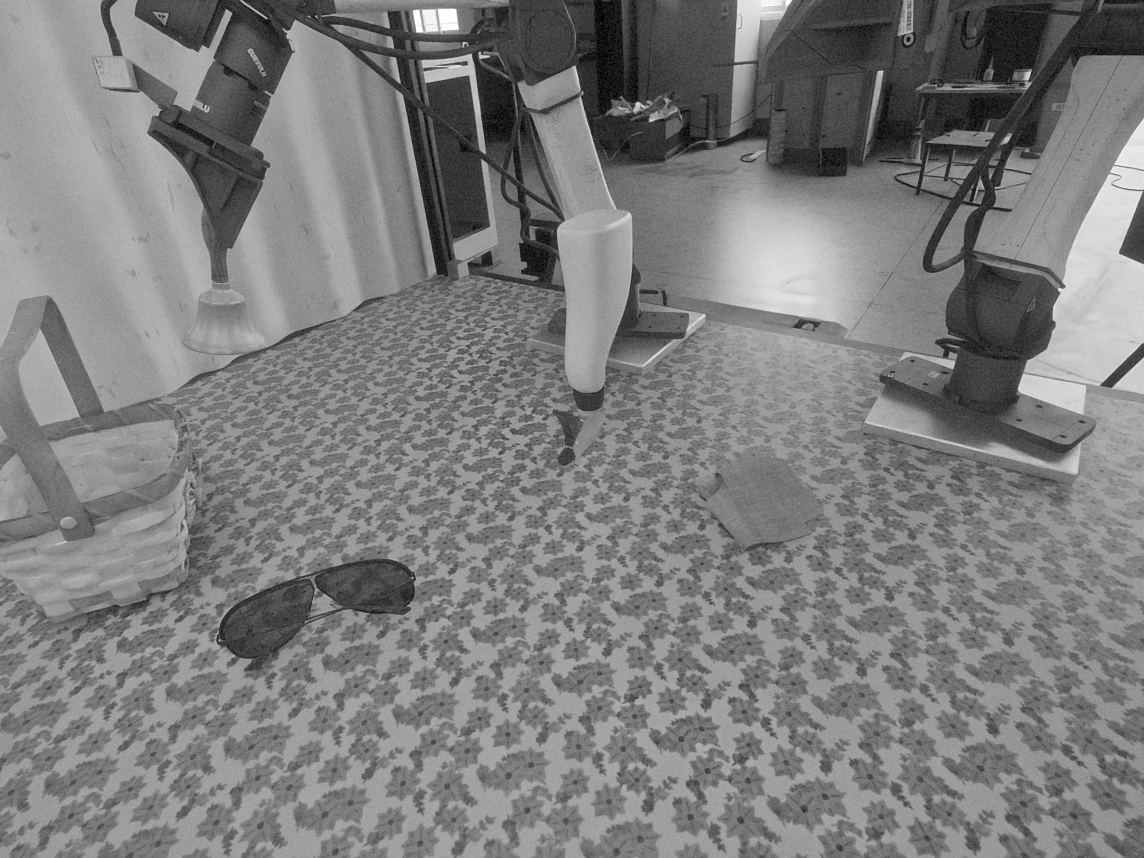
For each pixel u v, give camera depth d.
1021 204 0.610
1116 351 2.462
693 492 0.636
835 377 0.806
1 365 0.431
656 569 0.553
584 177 0.795
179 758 0.437
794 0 0.340
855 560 0.546
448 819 0.391
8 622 0.554
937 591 0.512
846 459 0.664
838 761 0.404
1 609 0.567
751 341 0.906
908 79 5.905
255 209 0.948
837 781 0.394
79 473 0.627
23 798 0.421
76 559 0.504
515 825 0.386
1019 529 0.563
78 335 0.808
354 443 0.755
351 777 0.418
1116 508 0.576
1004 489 0.608
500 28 0.730
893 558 0.544
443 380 0.872
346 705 0.462
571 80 0.726
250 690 0.479
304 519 0.643
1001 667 0.452
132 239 0.825
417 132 1.094
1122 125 0.571
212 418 0.829
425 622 0.522
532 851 0.373
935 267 0.546
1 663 0.517
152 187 0.821
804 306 3.019
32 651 0.525
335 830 0.391
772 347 0.886
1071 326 2.661
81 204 0.760
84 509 0.482
